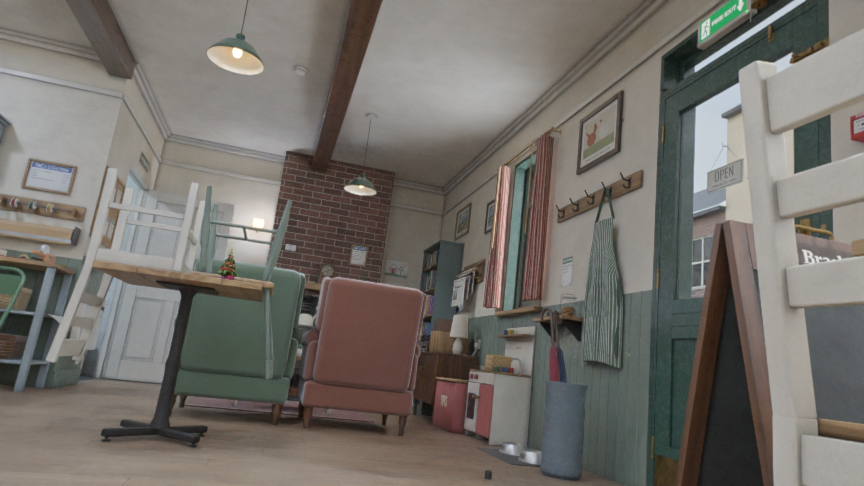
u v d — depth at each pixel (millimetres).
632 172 3452
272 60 4779
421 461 2995
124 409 3733
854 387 1327
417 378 5781
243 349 3727
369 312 3919
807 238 1451
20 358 4467
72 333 4659
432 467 2851
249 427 3532
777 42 2544
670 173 3101
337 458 2790
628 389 3139
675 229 2994
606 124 3822
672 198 3049
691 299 2783
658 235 3110
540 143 4528
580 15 3738
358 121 5780
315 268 6711
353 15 3726
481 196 6149
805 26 2416
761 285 736
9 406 3329
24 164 4734
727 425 1445
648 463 2886
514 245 5165
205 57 4868
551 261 4288
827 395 1297
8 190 4672
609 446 3220
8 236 4616
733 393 1448
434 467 2858
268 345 2812
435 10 3860
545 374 4084
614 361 3244
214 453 2563
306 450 2920
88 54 4982
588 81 4205
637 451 2983
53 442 2427
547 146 4472
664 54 3343
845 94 658
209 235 2857
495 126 5521
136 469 2096
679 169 3065
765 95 758
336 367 3869
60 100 4888
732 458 1451
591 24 3816
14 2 4408
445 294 6293
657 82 3363
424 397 5420
